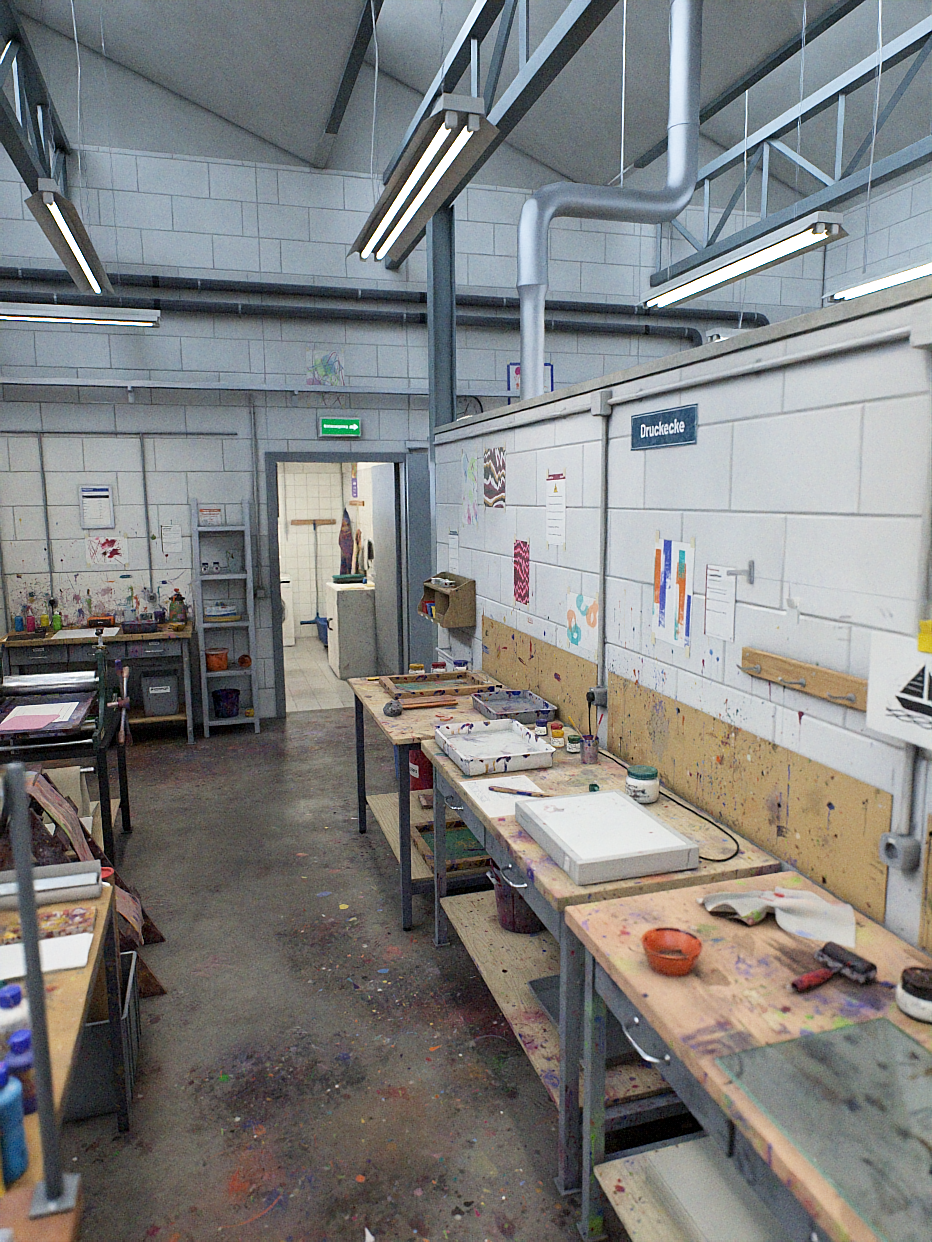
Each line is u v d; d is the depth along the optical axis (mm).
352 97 6509
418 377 6957
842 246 7661
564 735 3436
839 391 1961
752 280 7704
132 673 6646
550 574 3701
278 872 4151
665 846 2199
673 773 2768
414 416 6993
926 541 1723
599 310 7219
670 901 2033
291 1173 2305
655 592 2825
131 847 4463
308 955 3398
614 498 3080
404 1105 2558
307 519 10786
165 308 6252
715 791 2537
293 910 3769
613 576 3125
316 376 6721
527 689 4039
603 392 3032
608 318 7358
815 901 1933
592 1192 2070
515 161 6938
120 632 6163
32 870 1101
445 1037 2877
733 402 2357
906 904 1849
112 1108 2535
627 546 3002
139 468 6445
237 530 6716
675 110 4398
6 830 2984
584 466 3311
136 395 6367
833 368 1976
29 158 4508
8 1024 1538
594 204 4307
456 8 5520
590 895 2087
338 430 6777
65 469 6299
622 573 3049
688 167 4417
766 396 2218
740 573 2309
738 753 2413
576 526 3412
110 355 6280
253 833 4634
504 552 4267
